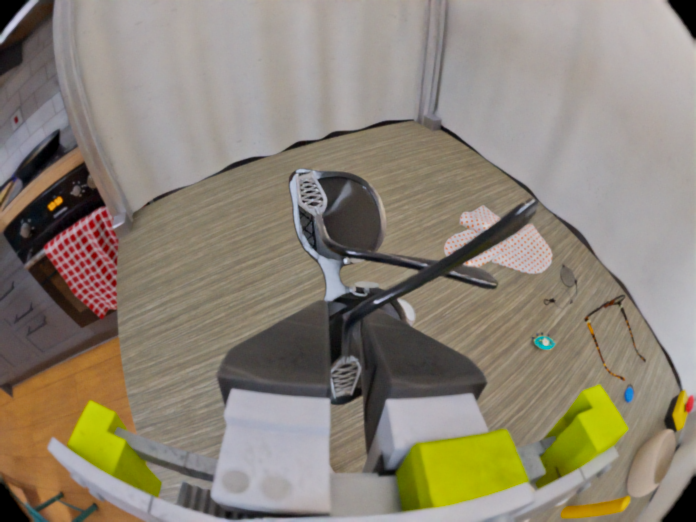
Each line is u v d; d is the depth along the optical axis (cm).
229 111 57.5
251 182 61.6
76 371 95.1
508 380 34.2
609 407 5.2
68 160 48.6
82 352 102.2
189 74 45.3
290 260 47.8
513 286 44.1
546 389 32.4
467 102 68.0
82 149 36.9
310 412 5.8
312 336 8.5
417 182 61.3
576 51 32.4
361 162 66.0
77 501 44.8
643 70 19.7
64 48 19.5
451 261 6.8
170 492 23.2
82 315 80.8
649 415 23.3
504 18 42.2
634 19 12.5
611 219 42.6
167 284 44.4
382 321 10.2
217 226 53.0
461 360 7.4
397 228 52.4
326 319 10.0
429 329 39.9
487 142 66.8
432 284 44.7
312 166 65.0
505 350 37.1
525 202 6.3
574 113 40.7
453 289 44.1
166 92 44.5
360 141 72.5
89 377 95.0
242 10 40.2
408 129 77.9
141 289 43.6
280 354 7.2
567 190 50.9
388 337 8.8
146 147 50.9
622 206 38.7
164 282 44.7
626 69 23.6
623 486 16.1
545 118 49.2
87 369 97.5
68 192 53.8
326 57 58.7
